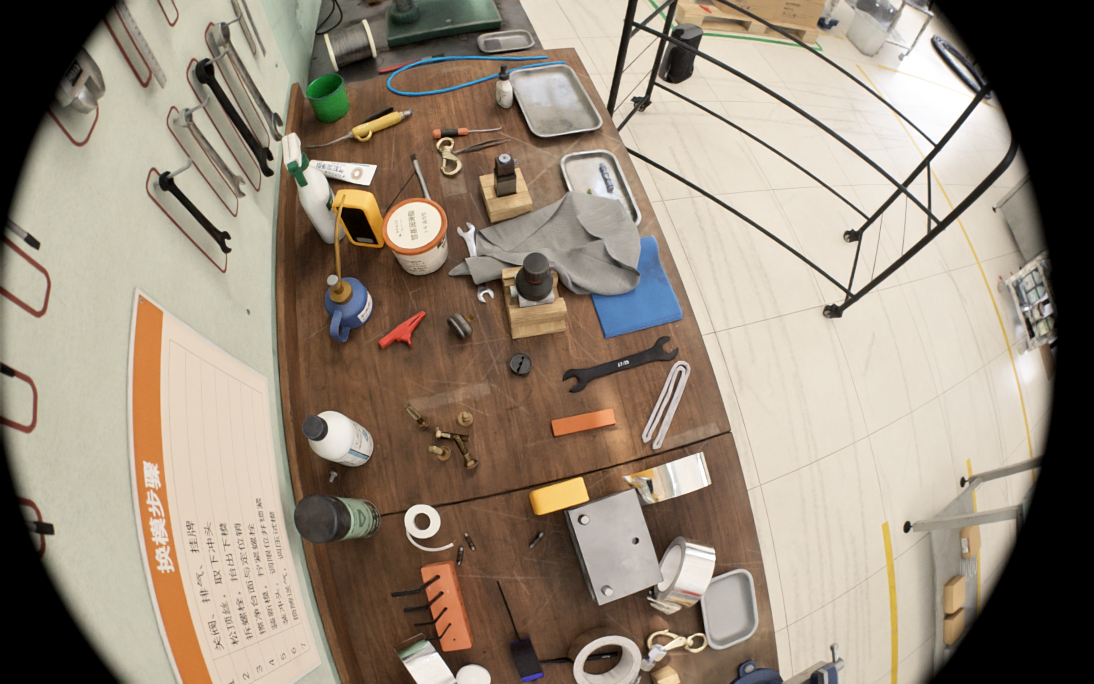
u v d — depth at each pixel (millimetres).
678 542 667
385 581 685
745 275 1839
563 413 784
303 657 441
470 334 826
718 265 1849
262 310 637
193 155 449
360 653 637
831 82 2381
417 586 684
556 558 706
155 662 205
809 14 2299
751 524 723
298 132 963
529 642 620
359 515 618
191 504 347
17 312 164
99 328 266
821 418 1644
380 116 986
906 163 2182
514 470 752
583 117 999
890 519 1492
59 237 214
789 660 1316
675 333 834
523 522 725
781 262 1868
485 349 817
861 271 1877
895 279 1876
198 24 418
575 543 695
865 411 1653
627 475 752
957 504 1319
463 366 807
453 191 923
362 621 658
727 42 2413
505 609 676
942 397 1673
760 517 1521
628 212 914
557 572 699
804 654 1320
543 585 691
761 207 1961
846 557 1451
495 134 976
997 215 2155
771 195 1988
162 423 335
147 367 328
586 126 990
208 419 423
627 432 776
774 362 1718
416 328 827
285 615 447
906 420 1638
